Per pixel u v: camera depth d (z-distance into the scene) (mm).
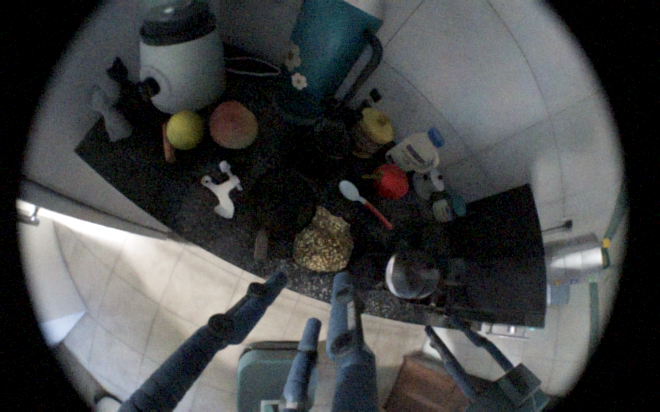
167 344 615
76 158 150
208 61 184
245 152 284
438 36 201
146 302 633
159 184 208
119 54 134
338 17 138
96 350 339
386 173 325
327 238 262
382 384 1076
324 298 278
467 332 188
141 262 679
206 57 176
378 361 1127
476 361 834
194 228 221
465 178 480
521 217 288
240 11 247
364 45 188
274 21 270
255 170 284
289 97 279
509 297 244
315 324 139
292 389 74
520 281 235
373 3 122
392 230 381
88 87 111
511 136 280
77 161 156
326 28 155
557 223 355
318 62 205
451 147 415
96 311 433
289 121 334
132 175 186
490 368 696
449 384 724
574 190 227
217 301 831
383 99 388
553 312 494
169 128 182
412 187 457
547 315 528
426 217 454
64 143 108
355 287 307
